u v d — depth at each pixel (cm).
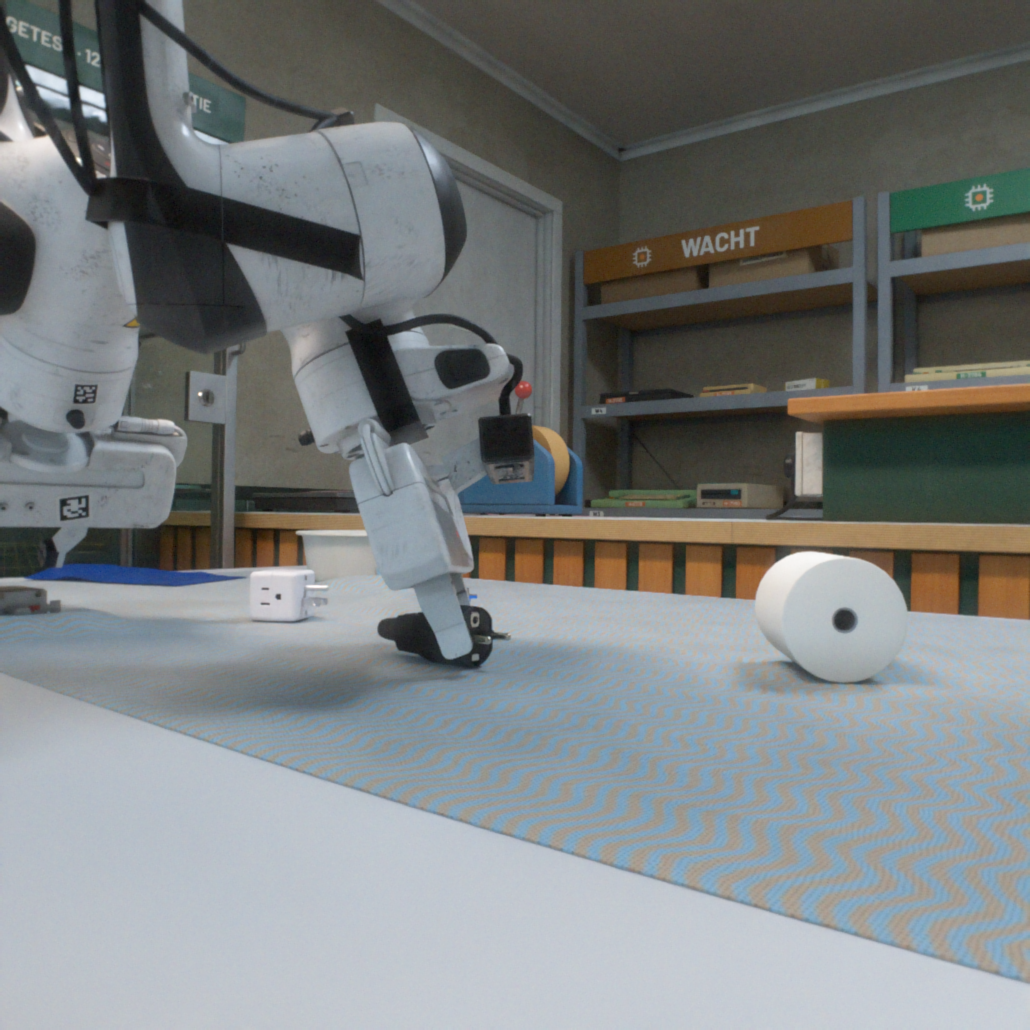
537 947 18.7
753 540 107.2
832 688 47.5
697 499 296.9
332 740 35.4
